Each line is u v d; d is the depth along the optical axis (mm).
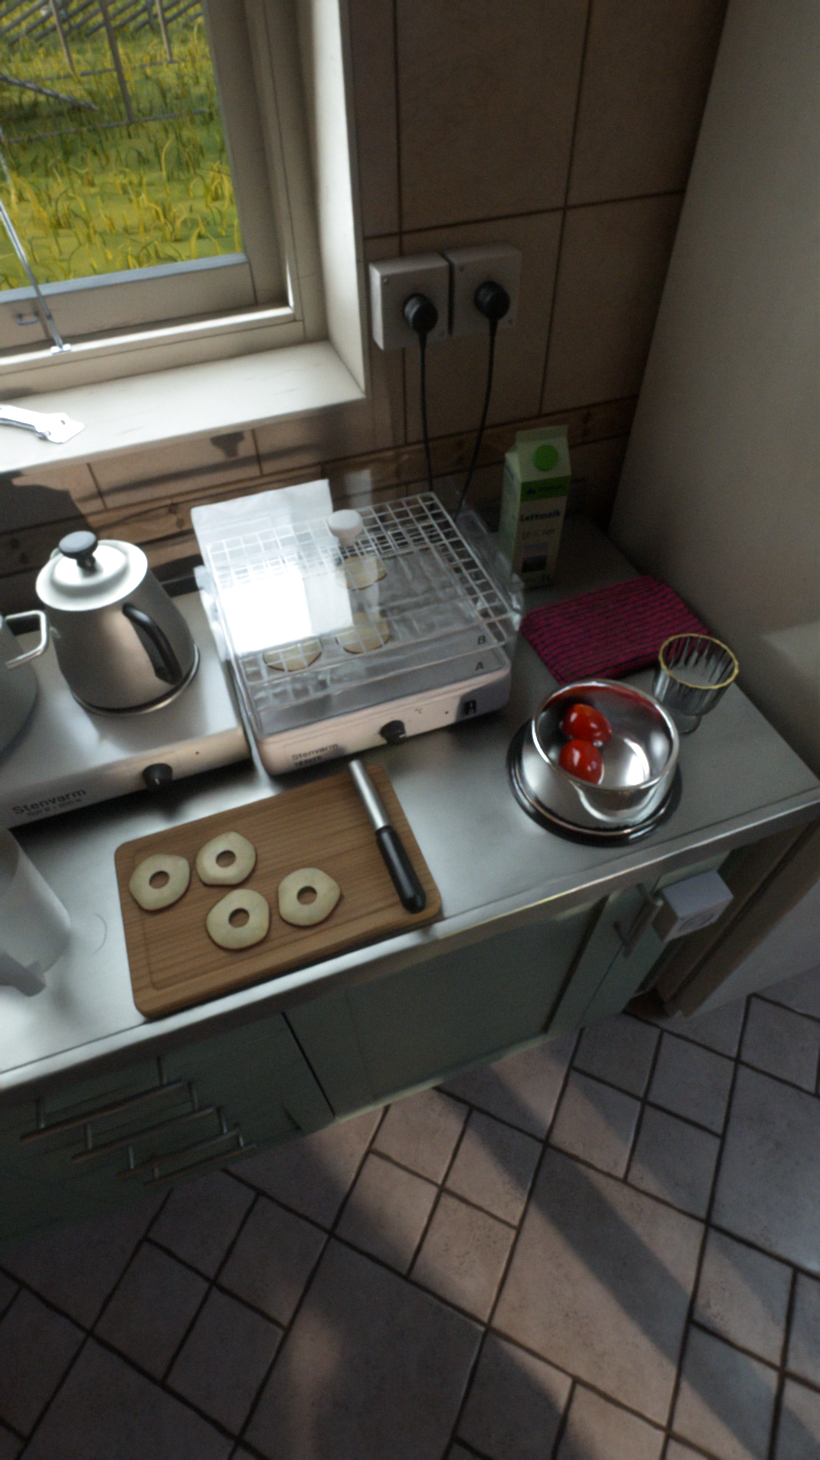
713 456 926
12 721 802
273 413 897
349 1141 1415
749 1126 1409
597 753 824
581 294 929
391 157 748
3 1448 1148
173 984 701
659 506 1065
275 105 813
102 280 940
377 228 793
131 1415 1170
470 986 1002
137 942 727
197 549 1019
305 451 963
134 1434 1156
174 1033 688
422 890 733
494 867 788
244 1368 1205
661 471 1037
